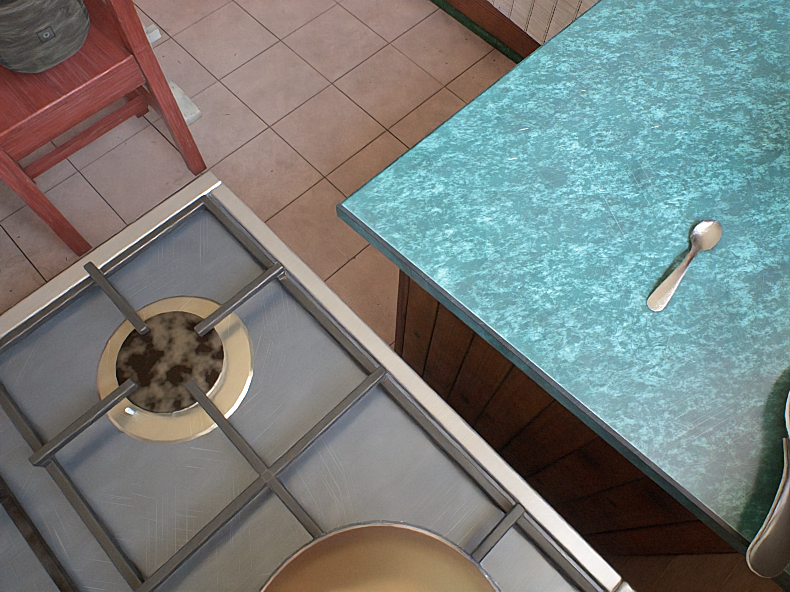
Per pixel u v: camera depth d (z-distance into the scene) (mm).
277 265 626
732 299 631
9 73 1323
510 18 1836
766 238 663
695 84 754
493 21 1945
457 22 2039
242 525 554
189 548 513
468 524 558
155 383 585
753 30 795
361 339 626
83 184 1740
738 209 678
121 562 526
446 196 677
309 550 464
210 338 606
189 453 580
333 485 570
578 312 621
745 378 595
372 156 1801
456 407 1167
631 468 739
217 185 703
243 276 659
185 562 540
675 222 669
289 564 463
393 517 559
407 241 652
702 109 737
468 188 682
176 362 594
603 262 646
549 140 713
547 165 698
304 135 1829
